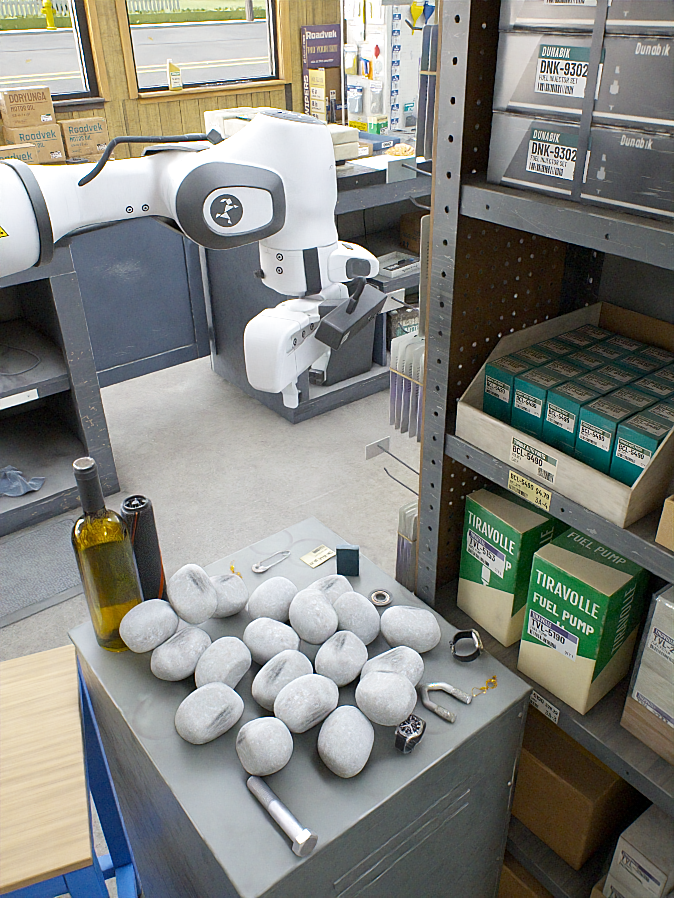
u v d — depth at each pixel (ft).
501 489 3.576
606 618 3.016
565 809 3.758
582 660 3.179
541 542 3.416
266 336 2.690
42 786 3.381
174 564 8.276
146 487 9.567
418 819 3.152
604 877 3.664
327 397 11.059
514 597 3.485
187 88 21.294
